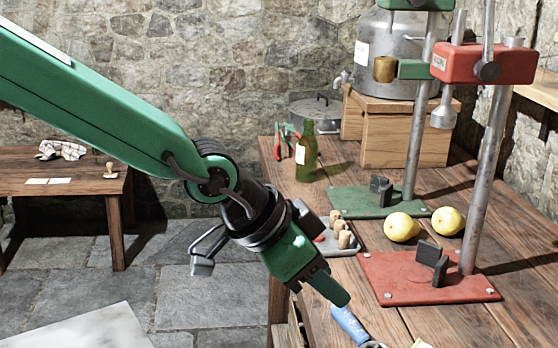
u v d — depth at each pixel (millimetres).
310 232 559
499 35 1533
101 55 2578
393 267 1056
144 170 449
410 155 1292
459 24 839
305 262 522
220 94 2734
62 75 396
